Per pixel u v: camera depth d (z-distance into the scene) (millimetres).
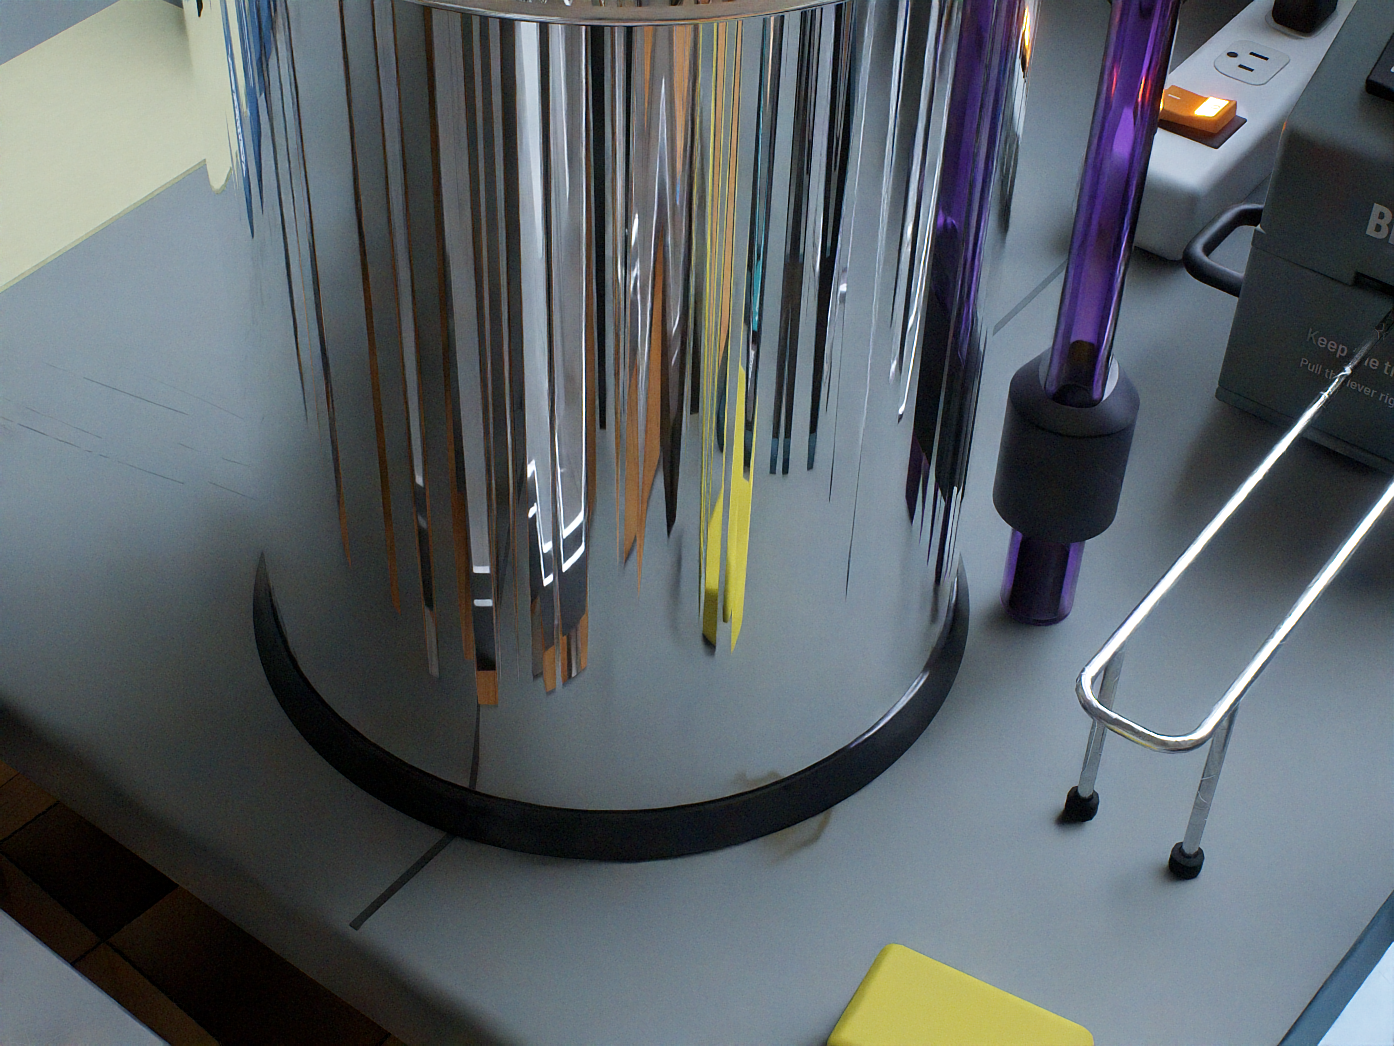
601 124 490
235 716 697
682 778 645
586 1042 611
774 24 480
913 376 583
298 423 598
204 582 741
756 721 638
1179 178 872
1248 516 780
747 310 532
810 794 669
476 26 477
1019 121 578
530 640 605
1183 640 734
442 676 626
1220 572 758
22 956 624
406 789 665
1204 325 863
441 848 660
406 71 491
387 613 621
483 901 646
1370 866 664
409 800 666
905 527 626
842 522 600
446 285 528
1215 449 807
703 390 546
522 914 643
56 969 621
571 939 637
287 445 611
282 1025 1270
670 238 512
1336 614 745
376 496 590
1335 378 713
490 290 525
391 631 625
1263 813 679
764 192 510
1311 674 723
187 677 709
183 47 992
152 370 825
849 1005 593
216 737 690
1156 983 631
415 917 641
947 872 658
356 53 494
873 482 598
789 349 546
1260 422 819
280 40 508
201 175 921
